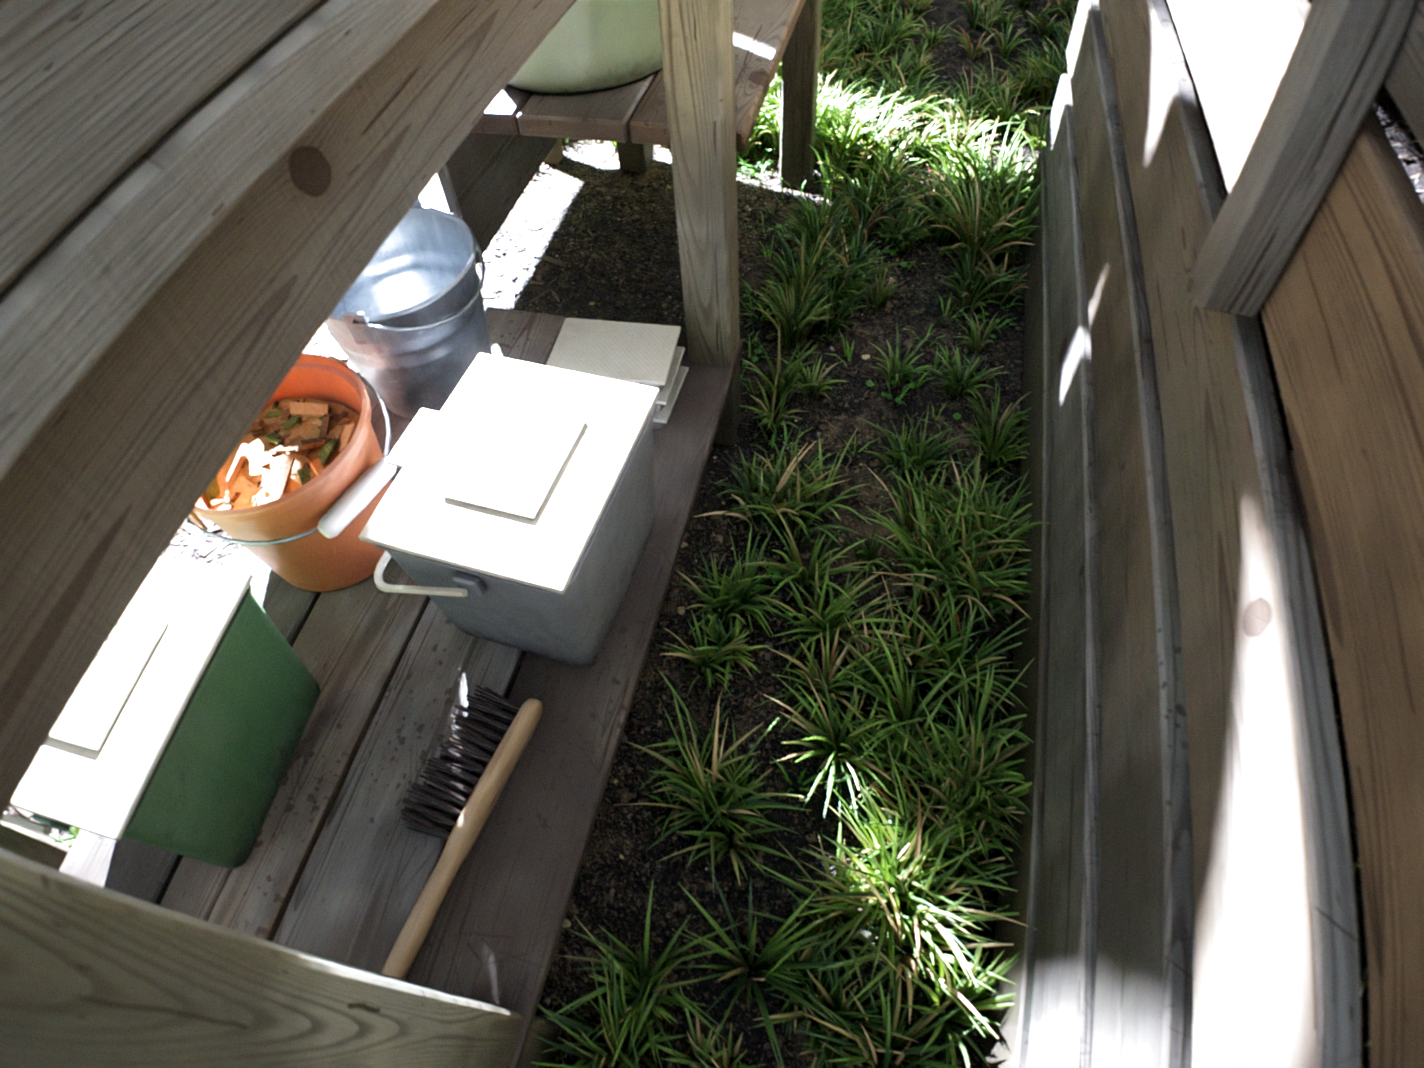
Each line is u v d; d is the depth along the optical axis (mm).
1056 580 841
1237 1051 334
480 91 392
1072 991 558
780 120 1605
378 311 1084
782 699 999
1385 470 317
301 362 873
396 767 798
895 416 1252
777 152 1685
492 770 754
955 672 994
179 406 250
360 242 325
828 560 1021
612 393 787
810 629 992
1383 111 773
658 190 1628
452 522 709
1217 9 577
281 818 772
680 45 754
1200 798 434
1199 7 620
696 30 738
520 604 733
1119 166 862
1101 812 585
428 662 863
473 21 372
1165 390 608
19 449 171
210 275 253
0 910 186
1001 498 1065
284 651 762
